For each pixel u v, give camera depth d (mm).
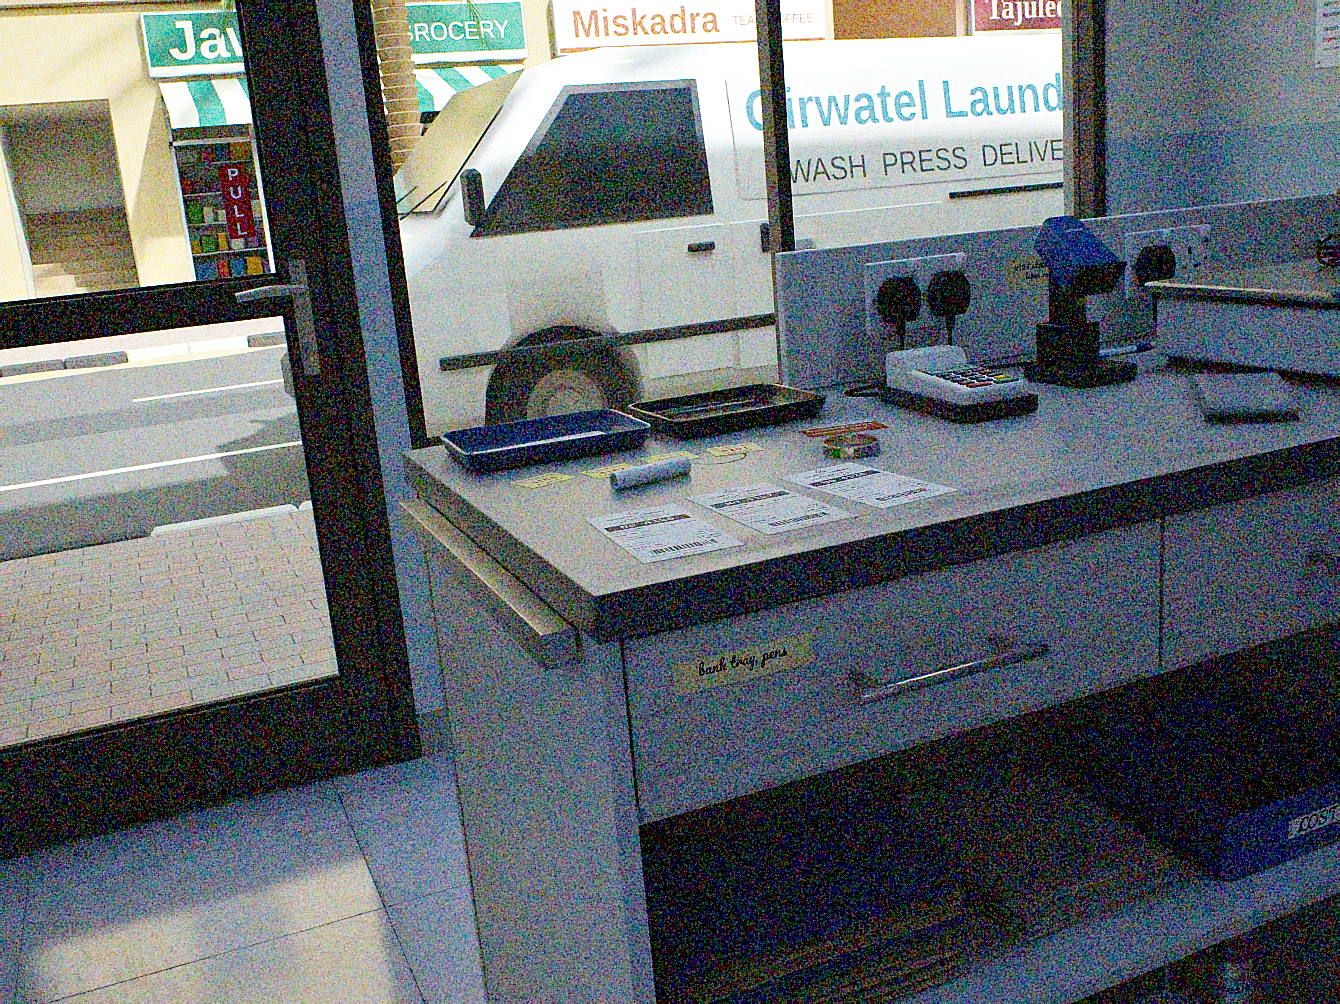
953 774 1582
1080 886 1256
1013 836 1351
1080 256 1419
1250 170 3189
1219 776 1508
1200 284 1439
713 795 923
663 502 1082
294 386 2551
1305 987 1604
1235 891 1281
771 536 953
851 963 1138
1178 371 1483
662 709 891
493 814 1311
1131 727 1516
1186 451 1101
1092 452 1127
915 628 966
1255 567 1102
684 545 947
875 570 936
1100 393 1391
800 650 927
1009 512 975
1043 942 1228
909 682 920
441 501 1250
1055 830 1356
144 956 2116
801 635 925
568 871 1063
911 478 1088
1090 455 1116
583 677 921
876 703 965
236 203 2444
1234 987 1478
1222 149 3258
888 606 952
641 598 863
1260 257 1831
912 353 1403
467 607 1249
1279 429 1152
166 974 2059
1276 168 3116
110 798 2549
